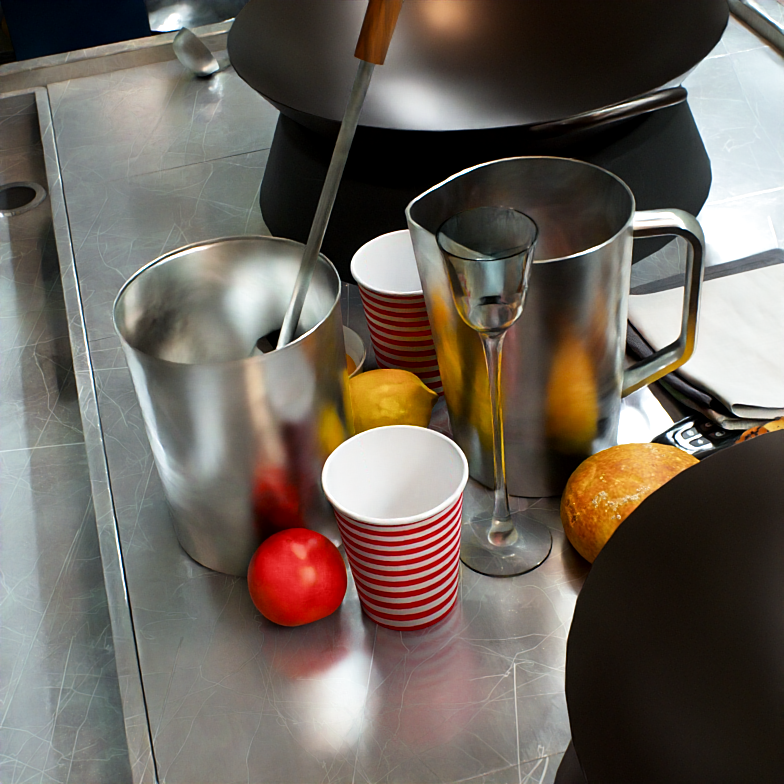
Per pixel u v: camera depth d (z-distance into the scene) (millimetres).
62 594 921
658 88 966
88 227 1170
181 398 736
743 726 634
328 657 766
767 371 911
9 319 1193
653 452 805
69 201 1210
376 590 757
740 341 940
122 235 1154
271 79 1114
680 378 911
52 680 861
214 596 812
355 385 879
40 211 1340
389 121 1163
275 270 823
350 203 1047
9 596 924
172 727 737
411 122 1169
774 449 682
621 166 1030
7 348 1158
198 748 725
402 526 713
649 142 1047
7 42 2904
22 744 824
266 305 841
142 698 756
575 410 810
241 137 1277
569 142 991
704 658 644
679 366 832
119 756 810
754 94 1253
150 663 775
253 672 763
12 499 1003
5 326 1185
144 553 846
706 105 1244
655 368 837
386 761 707
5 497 1005
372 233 1042
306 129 1100
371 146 993
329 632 781
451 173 1318
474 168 823
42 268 1255
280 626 788
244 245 816
